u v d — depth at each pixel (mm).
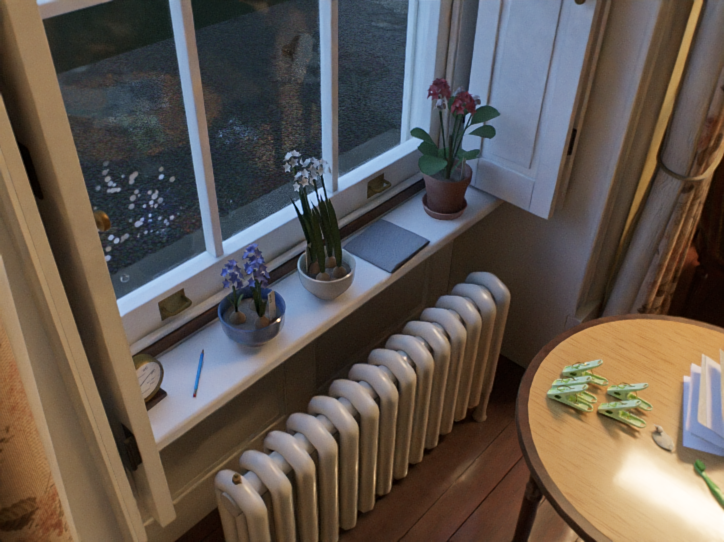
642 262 1815
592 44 1484
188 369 1329
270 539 1319
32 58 595
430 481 1842
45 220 769
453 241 2115
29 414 446
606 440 1223
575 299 1899
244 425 1713
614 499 1130
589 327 1451
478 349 1753
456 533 1726
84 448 726
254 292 1321
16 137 709
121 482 936
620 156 1617
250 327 1345
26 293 590
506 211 1921
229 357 1356
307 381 1830
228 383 1304
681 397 1302
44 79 611
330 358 1886
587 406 1265
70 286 820
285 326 1427
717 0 1383
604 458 1193
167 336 1355
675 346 1408
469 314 1632
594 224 1744
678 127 1589
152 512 1057
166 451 1524
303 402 1864
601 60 1532
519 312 2068
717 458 1194
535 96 1583
